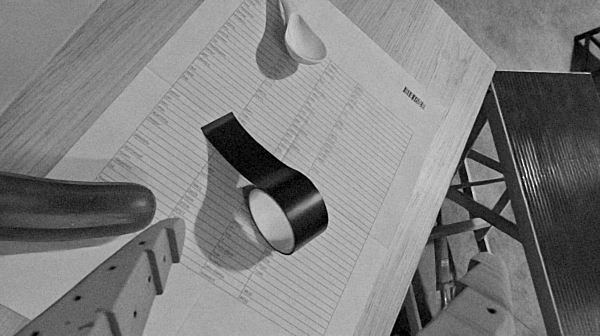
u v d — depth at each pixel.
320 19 0.503
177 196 0.379
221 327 0.370
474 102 0.596
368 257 0.456
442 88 0.573
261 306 0.391
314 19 0.499
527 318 1.840
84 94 0.364
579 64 2.535
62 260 0.328
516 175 1.027
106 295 0.090
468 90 0.597
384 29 0.548
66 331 0.081
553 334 0.983
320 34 0.497
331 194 0.453
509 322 0.085
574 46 2.557
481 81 0.614
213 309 0.371
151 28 0.405
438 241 1.532
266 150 0.405
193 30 0.424
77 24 0.371
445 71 0.584
